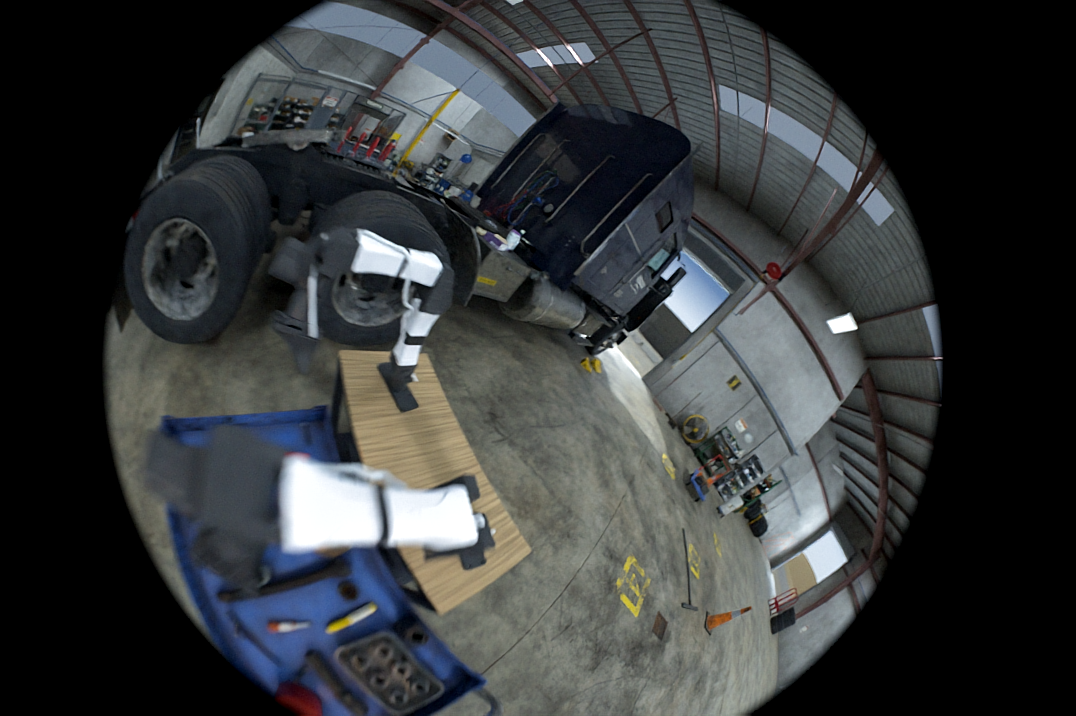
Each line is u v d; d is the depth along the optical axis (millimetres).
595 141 2087
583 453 2579
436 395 829
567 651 775
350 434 1034
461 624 726
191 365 454
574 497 1986
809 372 4150
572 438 2653
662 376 7666
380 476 167
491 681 463
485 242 1920
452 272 461
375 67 2602
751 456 5487
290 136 483
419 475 584
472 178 8431
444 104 2949
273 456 88
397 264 391
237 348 801
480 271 1980
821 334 3736
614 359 7077
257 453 78
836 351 3280
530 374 3054
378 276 1305
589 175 2130
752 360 5640
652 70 2208
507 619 863
